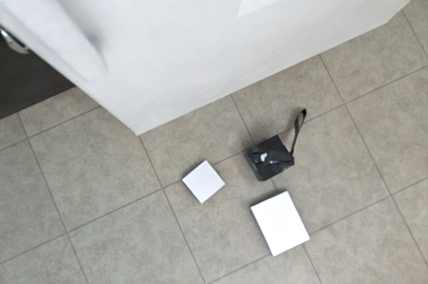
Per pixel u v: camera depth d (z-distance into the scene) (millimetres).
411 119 1062
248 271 1006
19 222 1011
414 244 1022
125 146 1040
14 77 758
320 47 888
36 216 1014
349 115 1061
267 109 1059
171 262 1006
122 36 392
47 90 888
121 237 1011
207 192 1002
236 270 1006
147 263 1004
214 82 754
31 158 1031
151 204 1023
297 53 839
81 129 1043
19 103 888
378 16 847
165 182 1030
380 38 1089
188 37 473
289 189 1034
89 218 1015
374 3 722
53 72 814
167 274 1002
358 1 659
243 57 674
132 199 1023
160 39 441
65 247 1005
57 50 251
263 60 761
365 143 1052
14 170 1027
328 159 1045
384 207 1032
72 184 1025
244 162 1040
